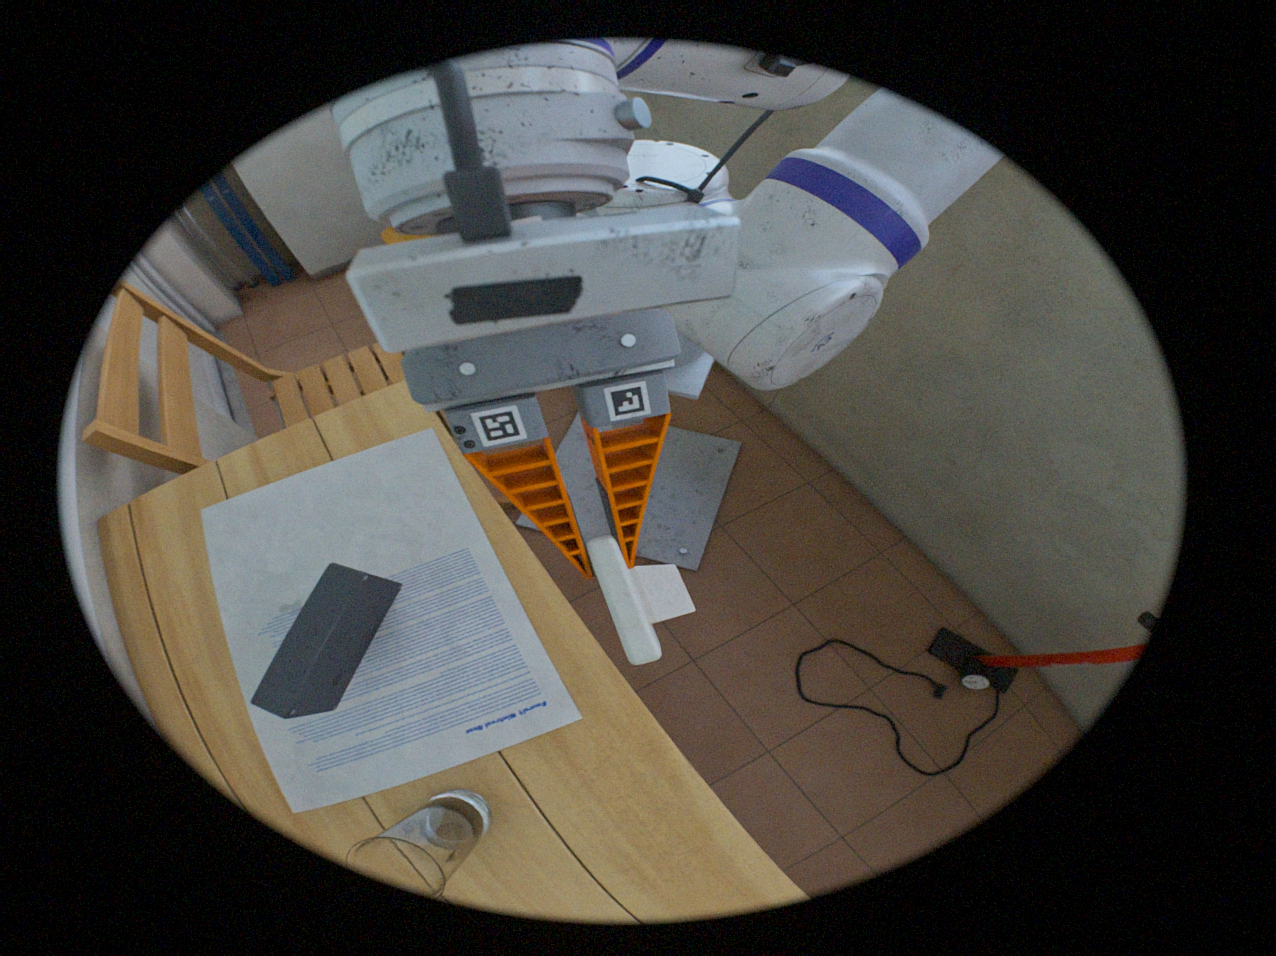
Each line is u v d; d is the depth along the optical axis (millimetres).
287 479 530
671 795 381
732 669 1102
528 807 376
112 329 568
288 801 367
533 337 175
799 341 390
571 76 115
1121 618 771
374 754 394
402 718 411
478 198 95
